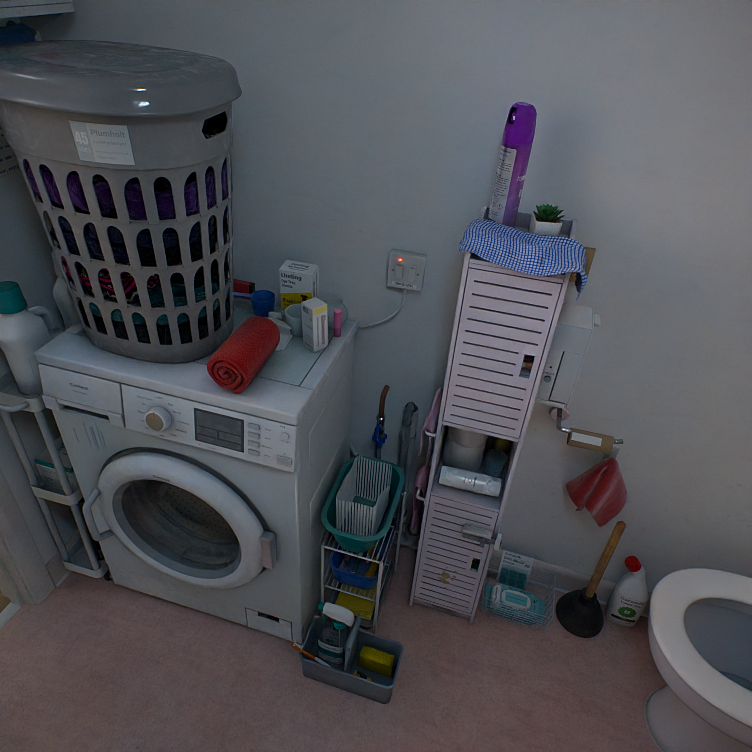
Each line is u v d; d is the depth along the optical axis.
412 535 1.802
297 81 1.198
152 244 1.052
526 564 1.775
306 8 1.119
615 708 1.546
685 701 1.249
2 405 1.276
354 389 1.621
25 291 1.409
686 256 1.170
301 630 1.564
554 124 1.105
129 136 0.921
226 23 1.177
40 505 1.552
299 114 1.234
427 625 1.696
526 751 1.452
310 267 1.355
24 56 0.935
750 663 1.438
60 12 1.192
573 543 1.709
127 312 1.148
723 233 1.128
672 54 0.997
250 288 1.443
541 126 1.113
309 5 1.114
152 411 1.192
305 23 1.134
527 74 1.072
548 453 1.549
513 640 1.676
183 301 1.178
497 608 1.712
